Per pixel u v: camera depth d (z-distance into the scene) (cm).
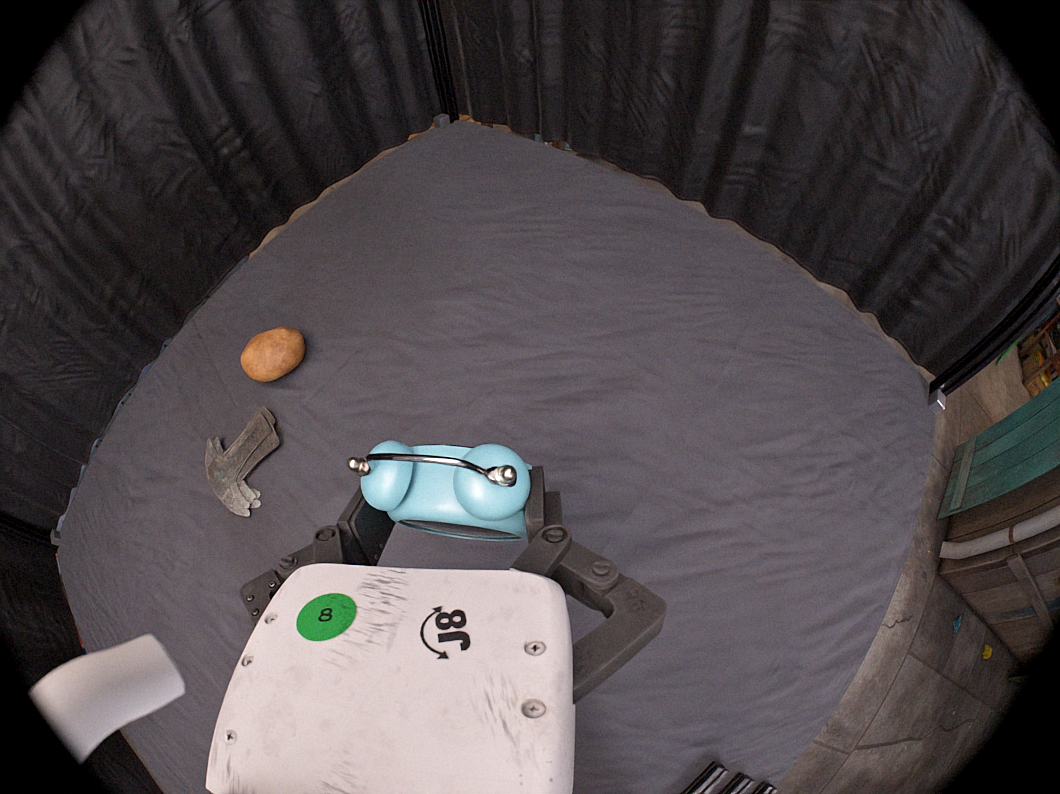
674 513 39.4
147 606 33.5
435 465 15.9
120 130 26.3
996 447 73.7
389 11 49.8
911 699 60.7
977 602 64.6
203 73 32.5
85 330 37.8
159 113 30.7
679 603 34.9
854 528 35.5
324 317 54.5
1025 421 57.0
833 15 19.6
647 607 10.5
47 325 28.7
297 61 45.5
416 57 63.3
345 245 61.7
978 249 24.3
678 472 41.4
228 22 28.9
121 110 24.1
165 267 48.8
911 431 39.8
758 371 46.3
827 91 29.7
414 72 65.3
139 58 20.0
